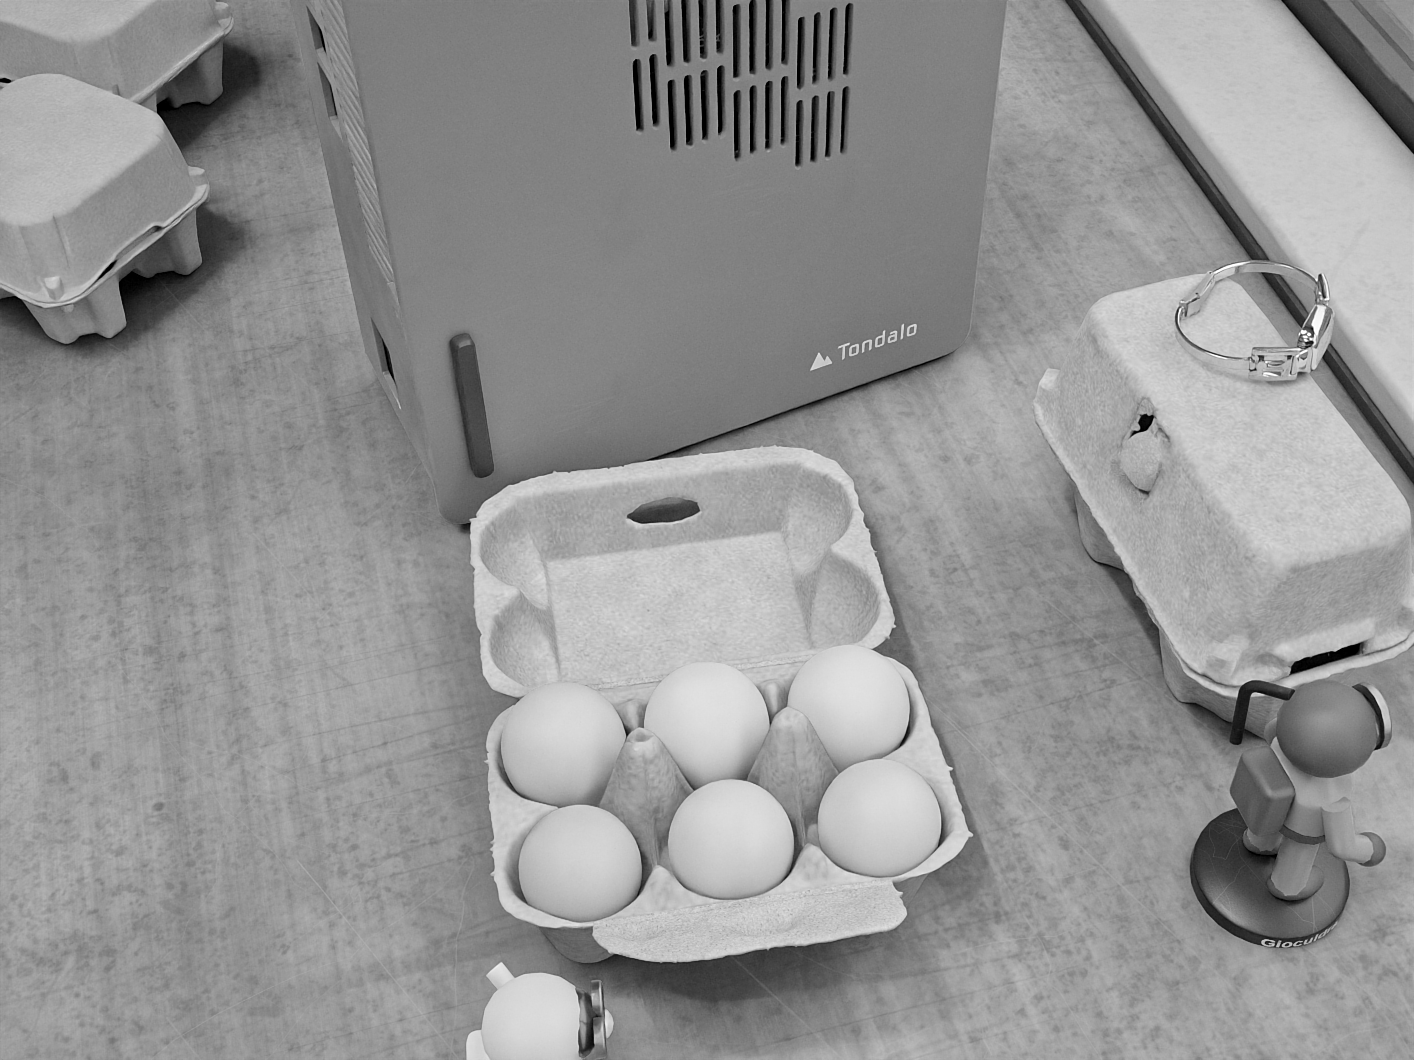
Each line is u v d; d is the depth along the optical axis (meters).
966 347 0.804
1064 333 0.809
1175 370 0.645
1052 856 0.636
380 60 0.573
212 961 0.614
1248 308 0.665
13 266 0.773
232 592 0.719
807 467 0.717
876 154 0.695
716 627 0.698
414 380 0.672
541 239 0.651
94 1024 0.599
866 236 0.723
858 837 0.576
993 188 0.876
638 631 0.697
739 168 0.670
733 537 0.731
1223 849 0.627
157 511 0.747
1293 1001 0.599
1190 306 0.658
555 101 0.613
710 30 0.621
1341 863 0.624
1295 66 0.907
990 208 0.866
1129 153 0.892
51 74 0.824
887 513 0.741
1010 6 0.976
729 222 0.686
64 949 0.617
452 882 0.632
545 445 0.724
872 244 0.728
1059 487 0.749
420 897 0.629
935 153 0.708
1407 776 0.655
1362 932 0.615
